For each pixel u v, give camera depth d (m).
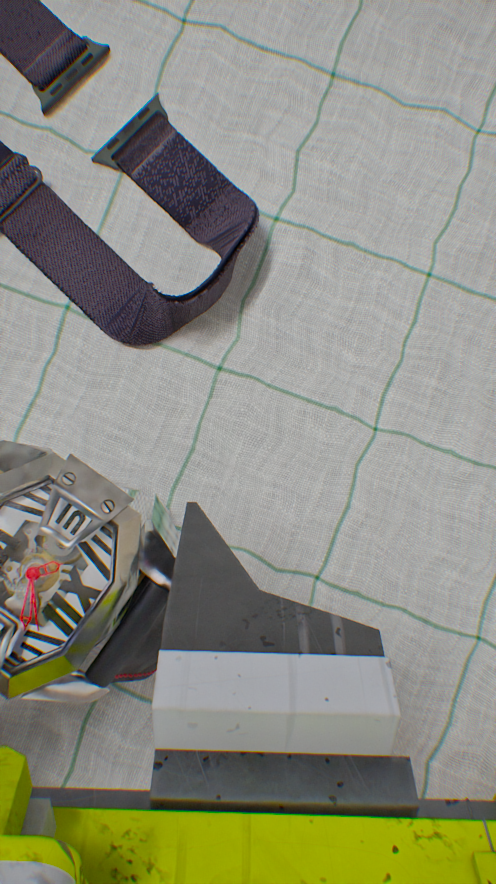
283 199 0.249
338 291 0.248
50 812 0.100
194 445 0.243
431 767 0.237
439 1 0.256
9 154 0.243
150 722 0.236
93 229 0.247
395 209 0.250
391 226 0.250
